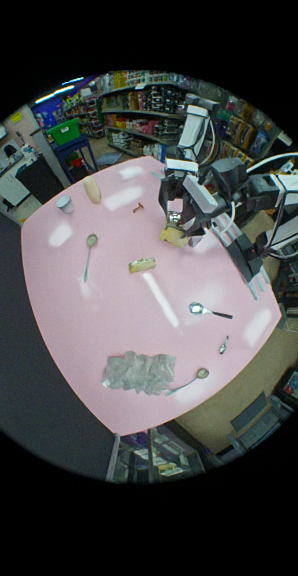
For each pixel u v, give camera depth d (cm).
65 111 181.3
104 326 38.1
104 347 36.5
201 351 34.7
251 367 86.3
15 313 29.7
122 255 43.3
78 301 40.3
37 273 43.5
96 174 56.9
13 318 27.8
